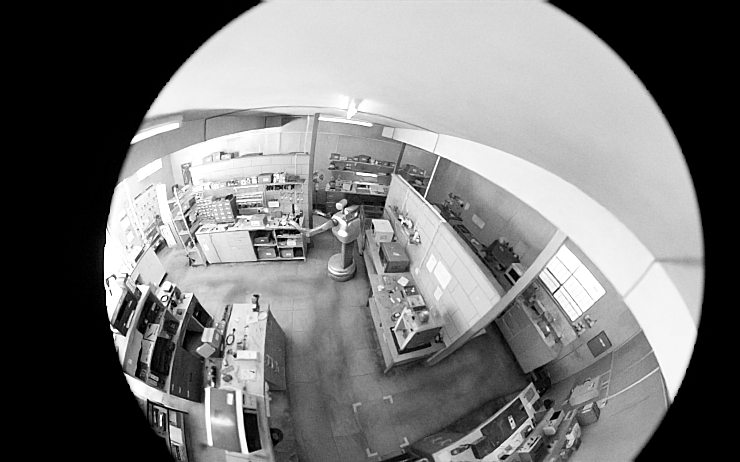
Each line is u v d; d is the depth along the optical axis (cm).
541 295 289.8
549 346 221.7
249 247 249.8
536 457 61.9
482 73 18.8
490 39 8.0
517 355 279.1
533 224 302.4
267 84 32.2
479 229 452.3
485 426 122.6
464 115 57.9
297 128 309.4
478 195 442.5
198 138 59.1
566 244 236.9
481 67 16.7
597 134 13.3
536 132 35.1
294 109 132.3
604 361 131.1
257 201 232.3
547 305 275.3
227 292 210.3
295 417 134.8
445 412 192.4
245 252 251.8
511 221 354.9
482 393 223.5
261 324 138.3
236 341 109.5
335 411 160.4
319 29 8.4
